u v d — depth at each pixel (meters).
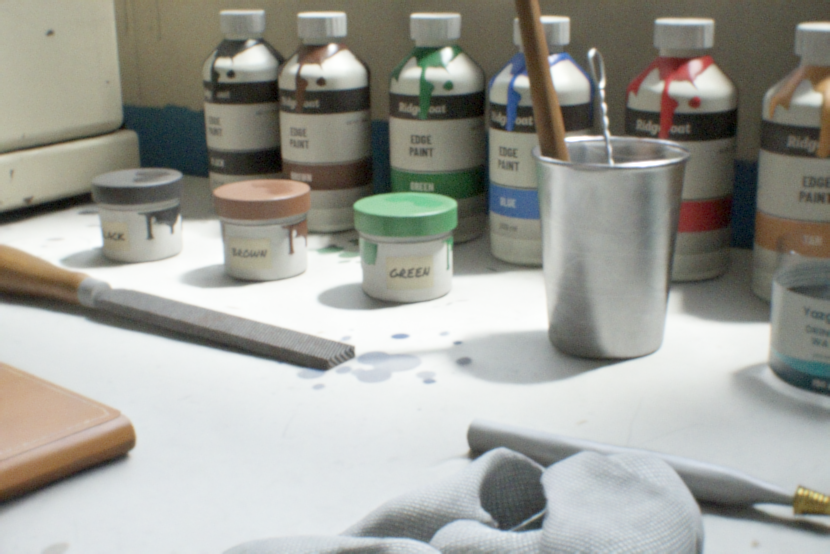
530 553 0.304
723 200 0.636
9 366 0.492
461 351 0.544
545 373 0.514
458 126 0.714
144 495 0.408
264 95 0.805
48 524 0.389
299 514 0.392
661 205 0.507
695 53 0.624
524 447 0.421
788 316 0.479
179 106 1.016
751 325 0.571
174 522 0.388
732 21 0.716
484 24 0.819
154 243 0.707
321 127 0.749
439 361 0.532
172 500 0.404
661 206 0.507
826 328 0.465
